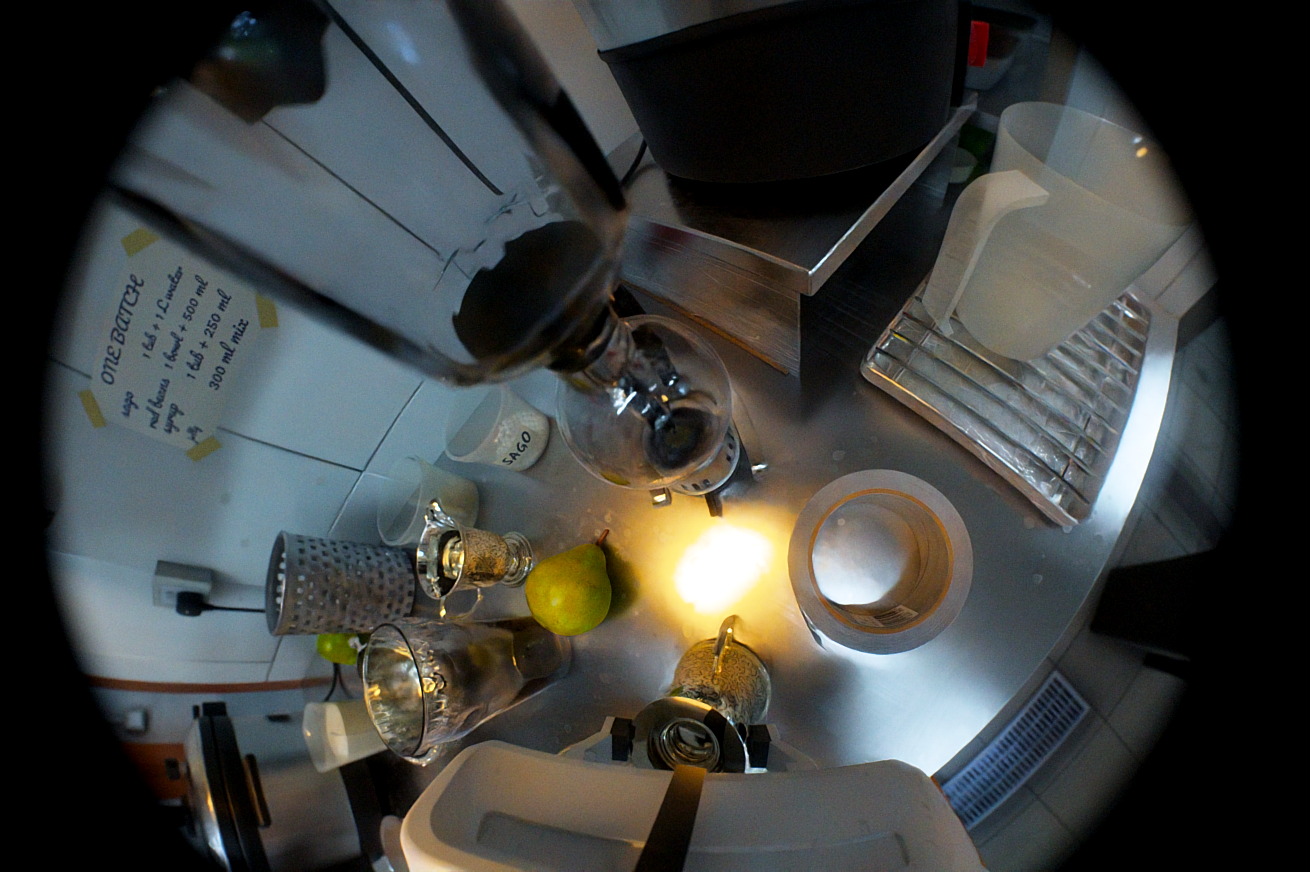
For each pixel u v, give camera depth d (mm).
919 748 136
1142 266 55
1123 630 315
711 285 240
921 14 57
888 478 169
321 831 191
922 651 159
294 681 496
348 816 234
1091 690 366
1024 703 468
